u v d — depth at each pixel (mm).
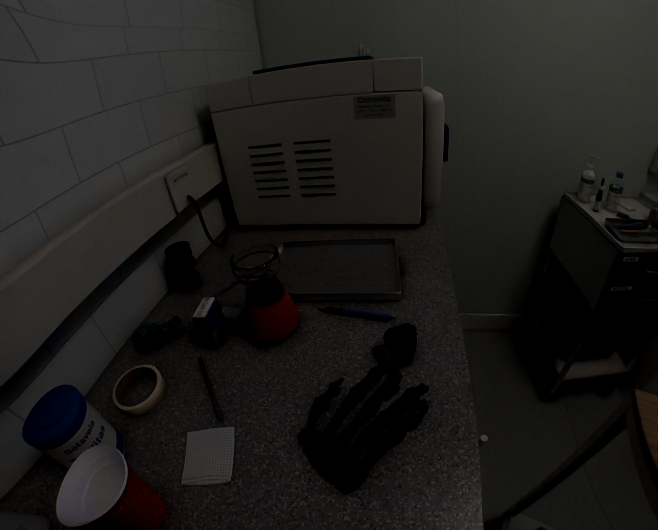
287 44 1047
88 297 451
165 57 585
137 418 394
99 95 434
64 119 374
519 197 1194
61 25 337
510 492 897
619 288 781
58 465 317
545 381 1267
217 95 673
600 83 854
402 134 651
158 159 613
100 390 437
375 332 503
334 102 640
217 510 287
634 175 992
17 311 289
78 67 377
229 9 807
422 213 845
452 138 1130
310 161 726
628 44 768
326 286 616
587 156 1020
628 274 749
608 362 1054
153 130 588
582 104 919
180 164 628
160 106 599
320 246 746
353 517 276
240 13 876
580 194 994
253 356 487
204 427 383
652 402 341
